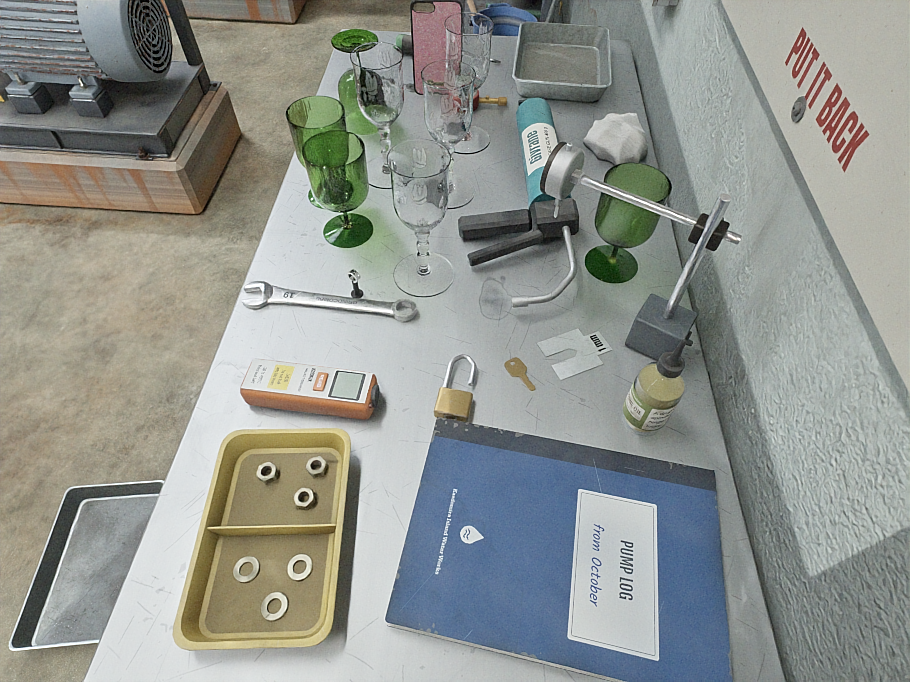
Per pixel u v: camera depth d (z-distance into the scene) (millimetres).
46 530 1474
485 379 688
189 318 1895
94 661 509
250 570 550
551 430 647
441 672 504
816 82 498
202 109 2213
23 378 1750
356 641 518
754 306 616
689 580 534
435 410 644
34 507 1510
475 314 749
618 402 670
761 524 577
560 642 502
